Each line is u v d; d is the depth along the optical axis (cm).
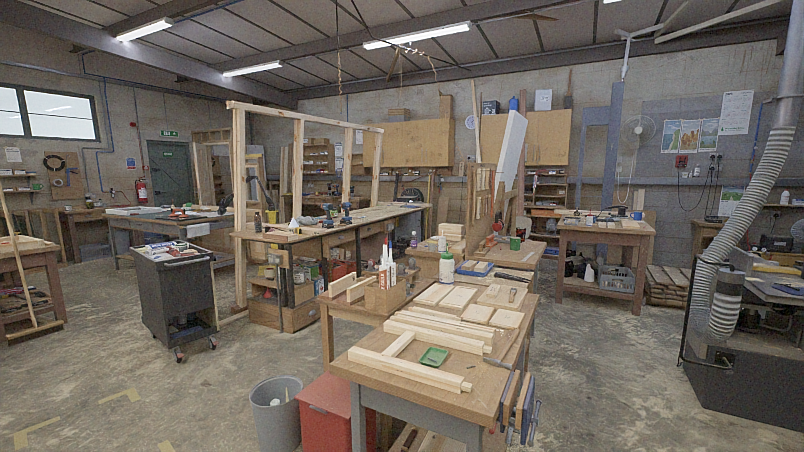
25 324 330.2
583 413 210.9
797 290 172.3
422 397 105.8
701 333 187.8
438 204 673.8
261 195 672.9
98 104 598.5
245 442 190.0
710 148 477.0
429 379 109.6
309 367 261.5
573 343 294.9
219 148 800.5
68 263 558.2
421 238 556.6
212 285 280.3
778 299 169.9
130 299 401.2
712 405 211.5
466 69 597.2
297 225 337.9
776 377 195.4
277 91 742.1
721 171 475.6
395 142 665.7
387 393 112.0
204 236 594.0
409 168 682.9
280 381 197.1
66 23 440.1
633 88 506.5
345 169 480.8
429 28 443.9
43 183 545.3
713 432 195.2
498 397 103.9
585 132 501.8
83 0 440.9
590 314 352.9
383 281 164.1
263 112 339.2
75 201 581.3
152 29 452.4
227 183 825.5
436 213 683.6
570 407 216.3
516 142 338.2
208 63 650.7
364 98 718.6
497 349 131.3
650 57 491.9
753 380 200.4
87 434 196.5
